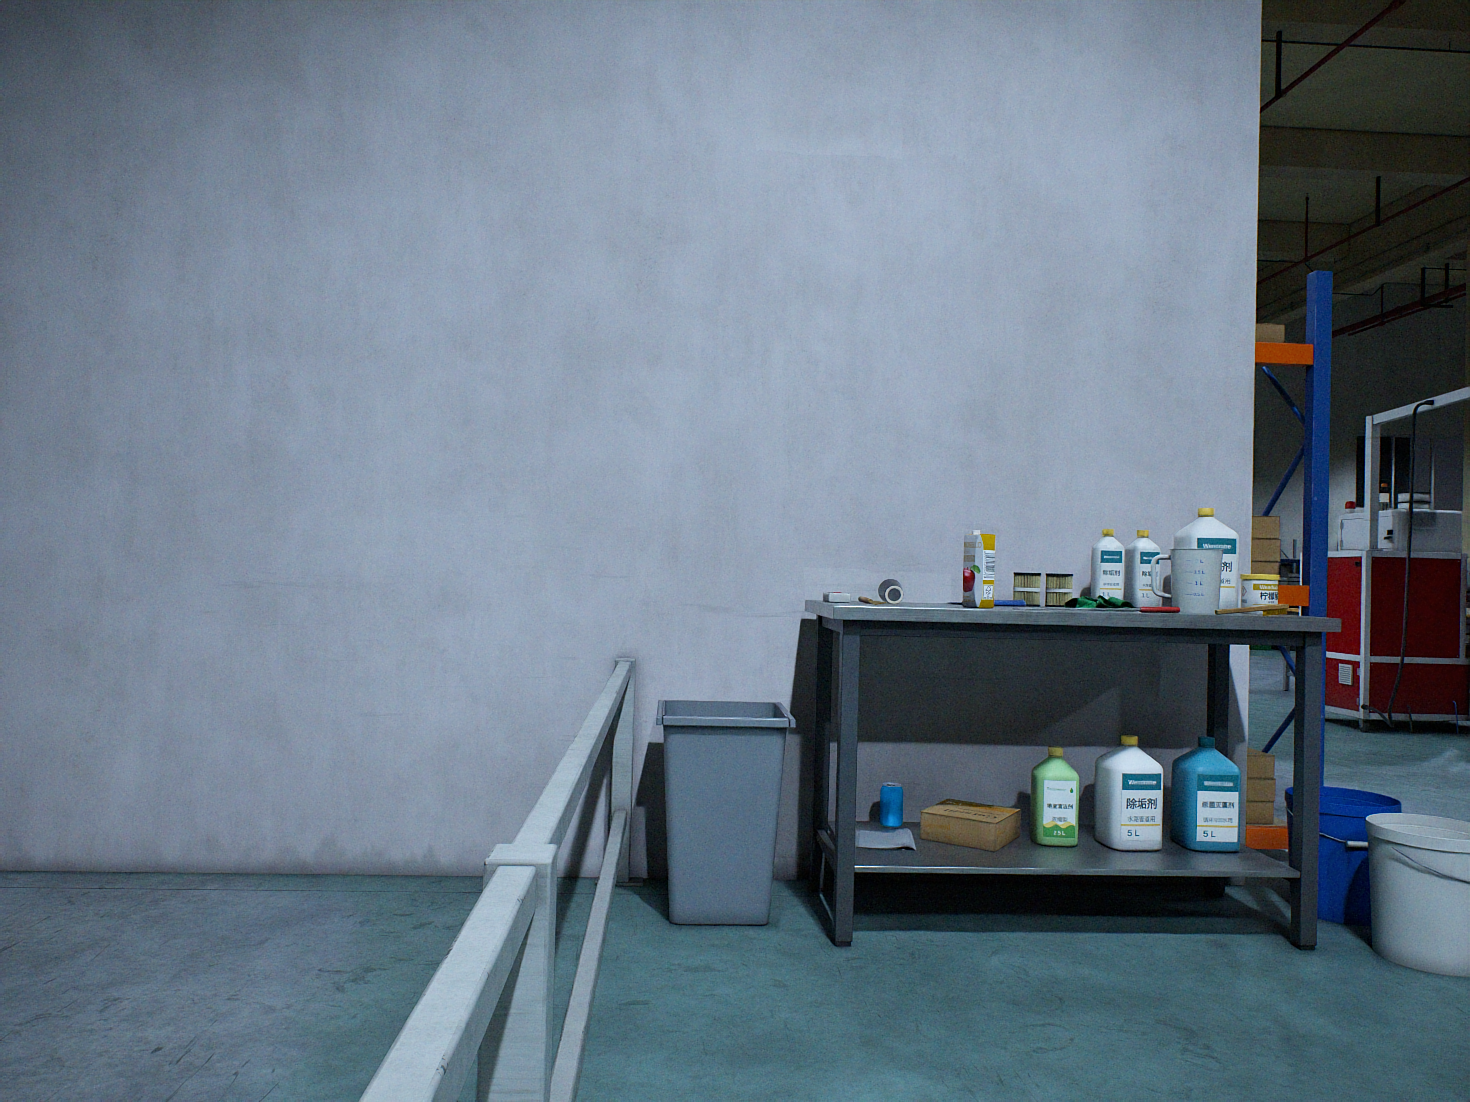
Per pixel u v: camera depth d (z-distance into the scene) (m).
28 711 3.055
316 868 3.093
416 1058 0.563
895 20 3.227
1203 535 2.998
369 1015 2.134
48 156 3.082
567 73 3.169
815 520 3.190
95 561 3.072
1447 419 19.052
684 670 3.161
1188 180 3.270
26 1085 1.815
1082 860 2.725
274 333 3.110
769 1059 1.989
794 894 3.024
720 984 2.346
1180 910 2.973
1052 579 3.063
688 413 3.174
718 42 3.196
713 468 3.175
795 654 3.180
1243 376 3.270
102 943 2.491
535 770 3.132
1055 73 3.252
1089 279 3.248
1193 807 2.848
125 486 3.079
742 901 2.737
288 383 3.110
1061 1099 1.866
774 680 3.176
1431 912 2.537
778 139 3.201
